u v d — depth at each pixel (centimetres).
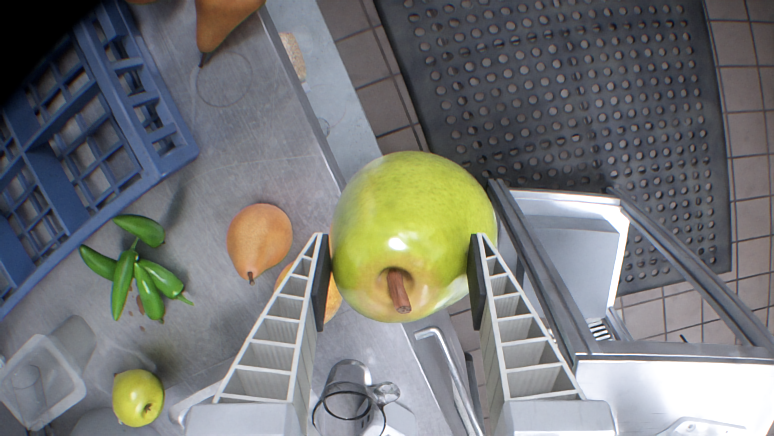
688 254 93.7
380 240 15.1
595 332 168.4
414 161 17.6
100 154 36.9
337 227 16.8
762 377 65.8
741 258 147.5
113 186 39.6
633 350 64.8
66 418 62.5
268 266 43.9
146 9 27.4
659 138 118.2
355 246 15.3
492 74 106.4
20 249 37.5
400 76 105.3
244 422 11.4
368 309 16.6
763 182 126.6
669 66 101.6
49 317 50.1
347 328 58.1
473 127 117.6
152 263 47.4
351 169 105.7
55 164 32.3
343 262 15.8
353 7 89.3
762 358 65.7
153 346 56.3
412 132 117.2
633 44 97.8
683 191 131.1
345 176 106.7
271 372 12.6
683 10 88.6
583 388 65.2
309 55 83.9
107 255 46.4
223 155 41.4
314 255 15.3
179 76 34.1
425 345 96.5
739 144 118.1
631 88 107.6
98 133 35.8
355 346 60.0
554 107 112.6
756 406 70.0
